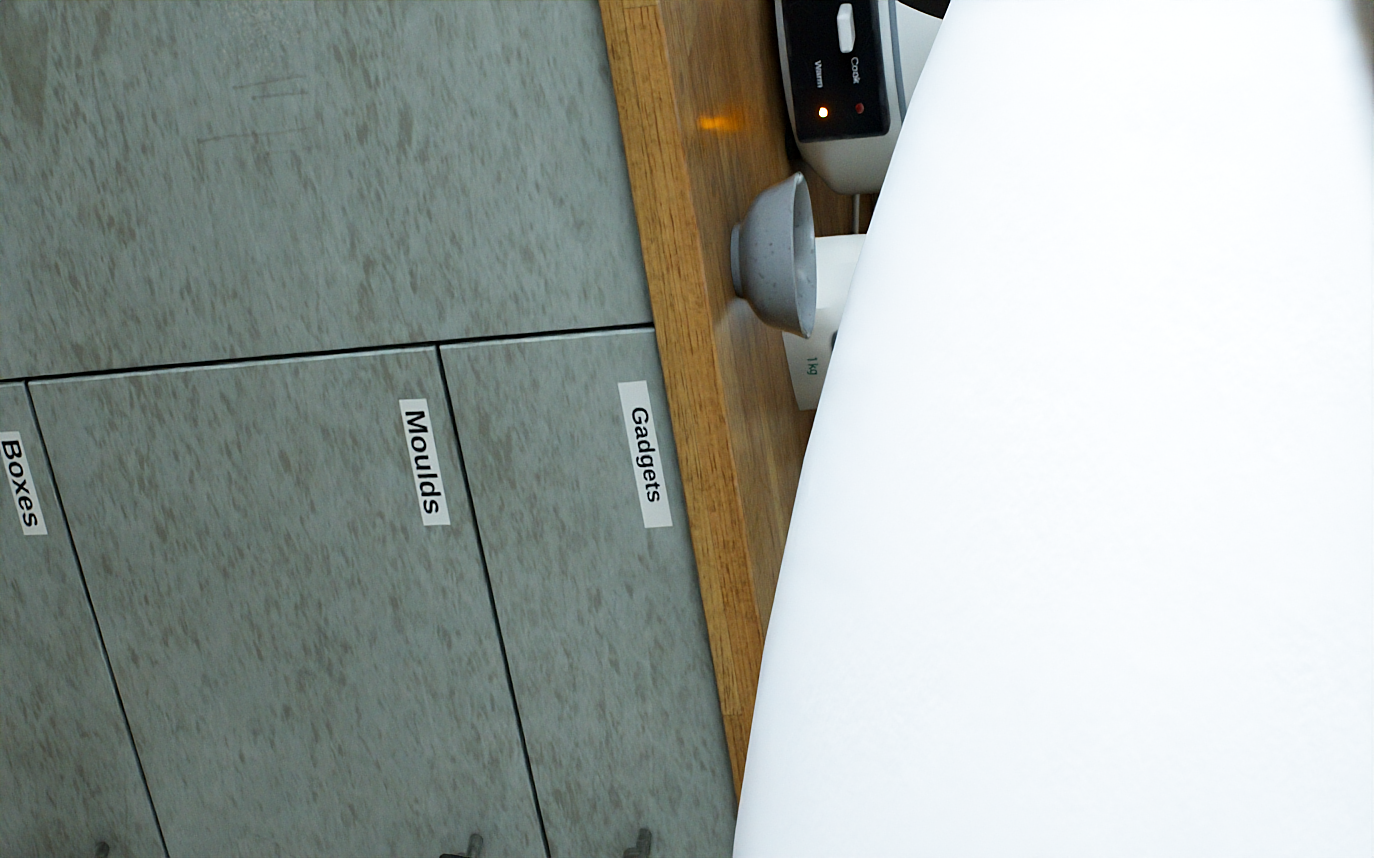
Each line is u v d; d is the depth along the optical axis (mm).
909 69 1837
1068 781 79
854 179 1912
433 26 1610
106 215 1715
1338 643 74
